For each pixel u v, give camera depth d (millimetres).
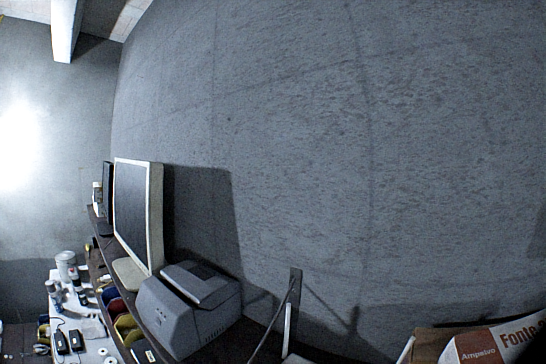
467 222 135
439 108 178
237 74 412
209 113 463
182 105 552
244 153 380
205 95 480
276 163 332
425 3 181
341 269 235
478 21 130
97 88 1244
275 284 304
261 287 323
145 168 426
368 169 235
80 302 555
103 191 837
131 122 906
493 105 126
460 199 148
